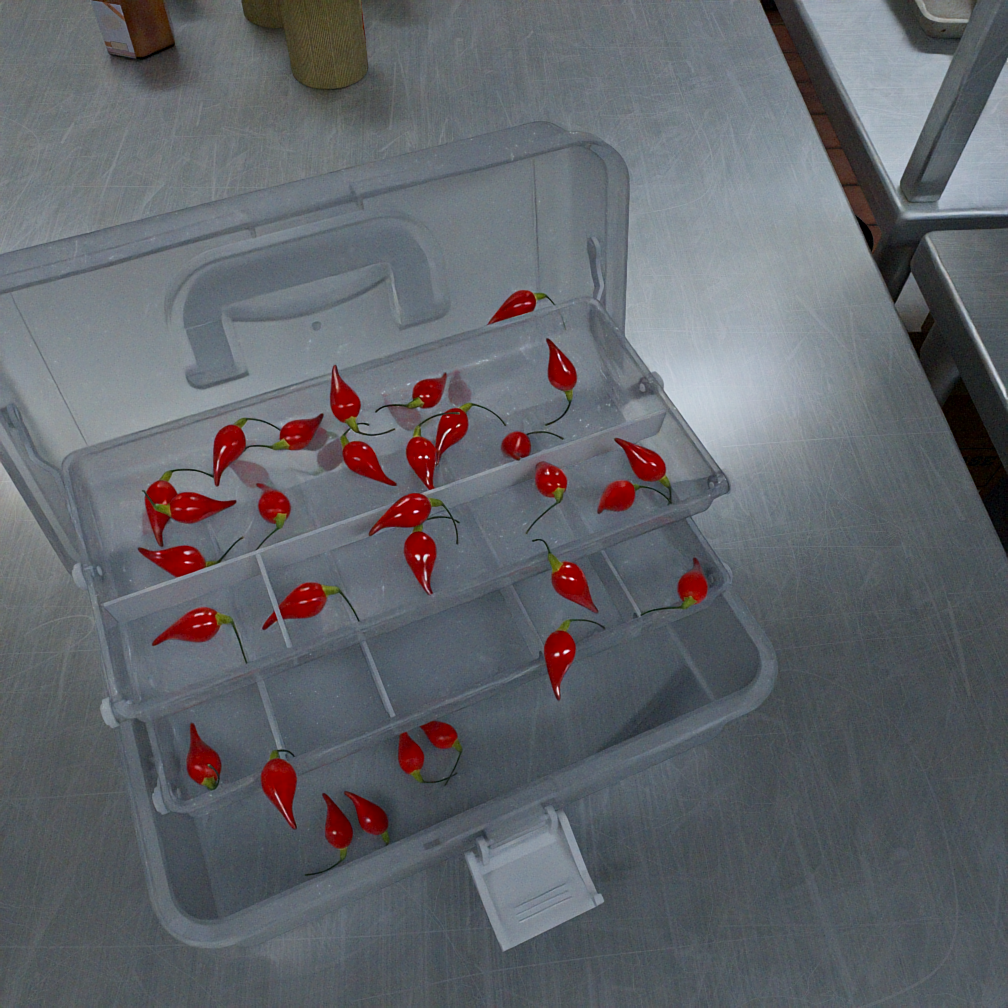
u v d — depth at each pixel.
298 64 0.913
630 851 0.506
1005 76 0.957
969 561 0.617
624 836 0.510
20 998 0.461
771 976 0.472
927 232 0.844
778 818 0.517
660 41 0.986
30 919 0.482
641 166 0.860
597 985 0.468
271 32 0.984
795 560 0.615
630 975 0.471
